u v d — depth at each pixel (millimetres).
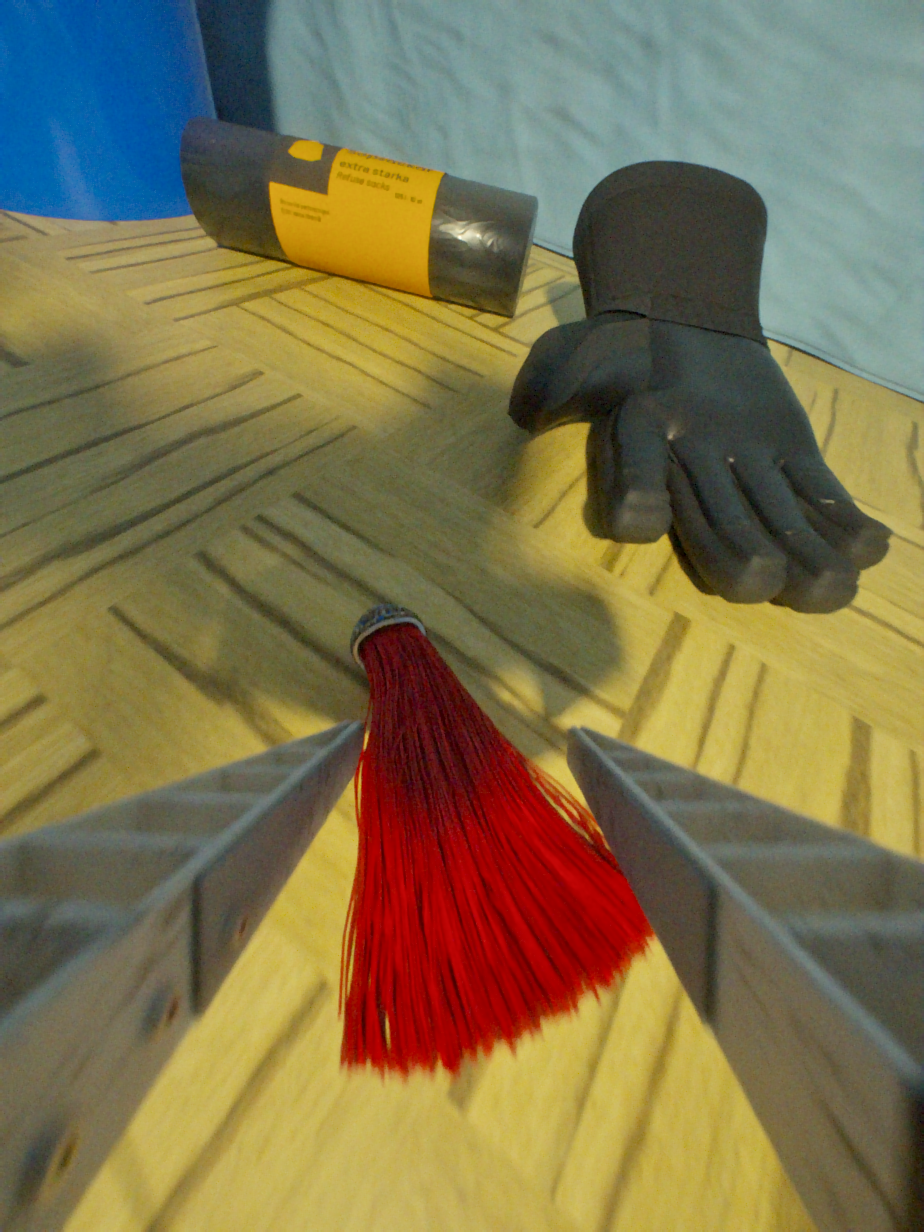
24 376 203
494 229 270
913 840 136
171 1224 74
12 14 240
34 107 269
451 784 94
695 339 221
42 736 116
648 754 89
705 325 224
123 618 139
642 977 105
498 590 170
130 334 237
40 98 267
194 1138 80
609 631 166
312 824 76
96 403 199
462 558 177
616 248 239
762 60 295
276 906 103
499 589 170
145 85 290
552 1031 97
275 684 134
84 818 56
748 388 215
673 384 208
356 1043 61
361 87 444
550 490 211
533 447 231
